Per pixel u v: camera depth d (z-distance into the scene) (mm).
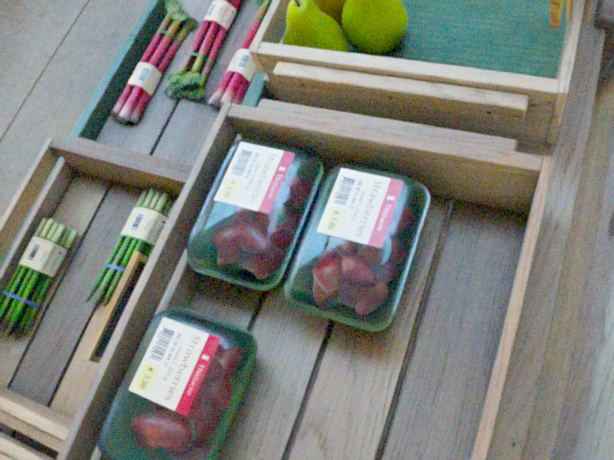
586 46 553
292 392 469
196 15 972
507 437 424
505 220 489
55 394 737
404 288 484
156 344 434
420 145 447
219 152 511
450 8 600
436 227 501
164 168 747
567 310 539
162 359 428
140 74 894
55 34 1769
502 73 457
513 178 438
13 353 761
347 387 460
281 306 504
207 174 501
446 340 457
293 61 524
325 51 512
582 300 510
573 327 510
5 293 762
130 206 826
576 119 522
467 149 436
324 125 477
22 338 768
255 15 952
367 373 461
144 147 876
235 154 494
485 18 584
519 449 418
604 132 595
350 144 478
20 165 1604
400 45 595
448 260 485
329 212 447
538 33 561
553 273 468
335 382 464
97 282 753
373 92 498
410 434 434
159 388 418
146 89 896
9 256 781
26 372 747
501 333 419
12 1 1821
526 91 450
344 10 556
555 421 477
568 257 585
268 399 471
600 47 549
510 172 431
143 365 429
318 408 459
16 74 1716
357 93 509
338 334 481
